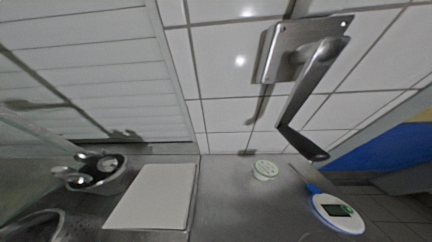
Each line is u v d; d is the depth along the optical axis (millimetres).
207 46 170
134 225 197
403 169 788
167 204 225
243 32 156
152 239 219
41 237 209
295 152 409
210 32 157
